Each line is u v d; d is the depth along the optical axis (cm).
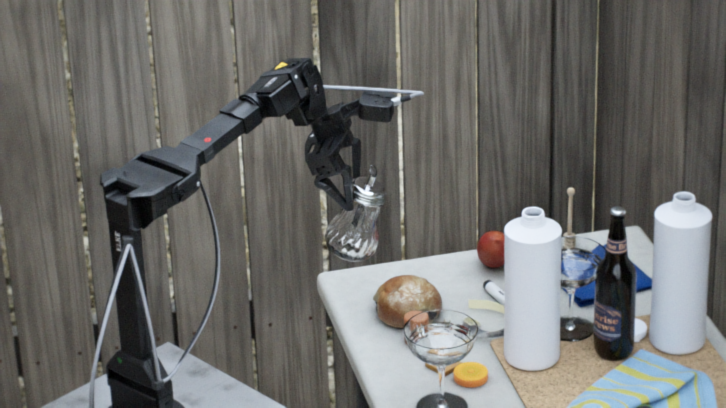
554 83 379.8
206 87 362.1
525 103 379.7
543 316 295.8
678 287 297.2
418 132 376.9
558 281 295.3
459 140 379.8
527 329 296.7
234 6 356.7
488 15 369.5
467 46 371.2
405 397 296.3
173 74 359.5
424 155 379.4
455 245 390.1
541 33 373.8
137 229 269.4
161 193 267.4
